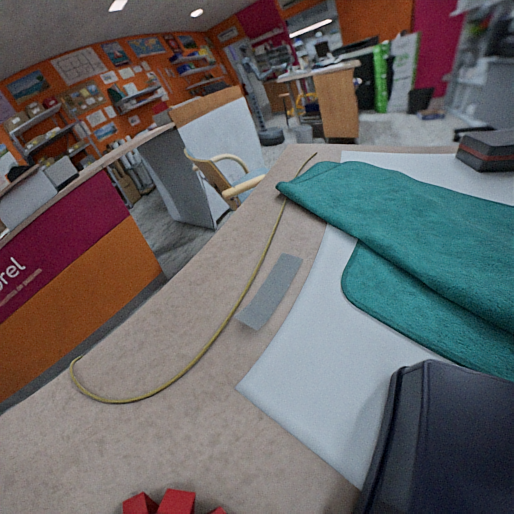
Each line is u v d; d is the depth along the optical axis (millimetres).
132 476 65
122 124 2966
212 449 61
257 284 122
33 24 1160
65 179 1054
